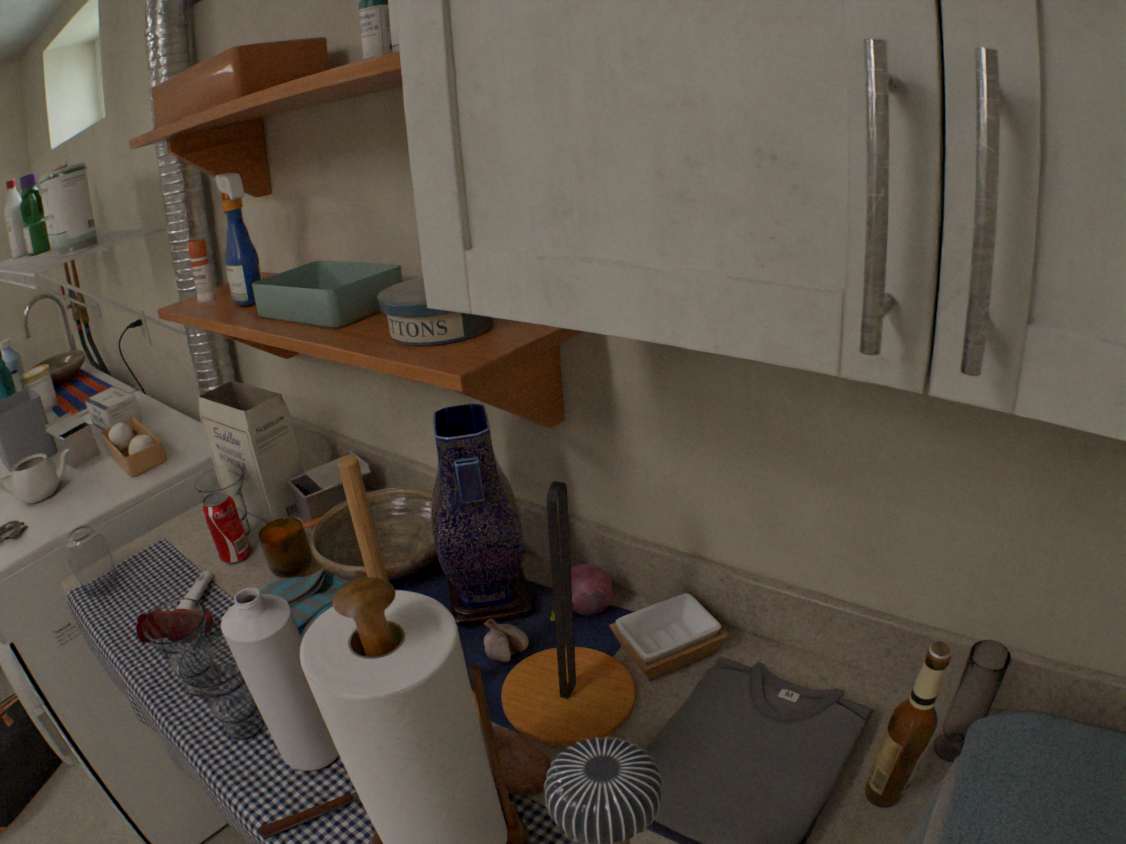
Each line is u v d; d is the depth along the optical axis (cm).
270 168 122.3
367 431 134.1
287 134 115.5
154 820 136.6
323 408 141.1
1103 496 60.7
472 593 98.2
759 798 66.5
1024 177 31.3
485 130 52.2
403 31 51.7
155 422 161.4
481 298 58.4
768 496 87.1
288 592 104.7
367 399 130.0
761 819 63.7
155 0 110.9
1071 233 31.4
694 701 80.0
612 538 103.0
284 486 125.4
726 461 88.8
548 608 102.6
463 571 93.5
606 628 97.8
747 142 41.0
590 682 87.1
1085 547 63.6
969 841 44.9
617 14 42.0
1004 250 33.6
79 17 167.7
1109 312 31.5
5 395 158.0
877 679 83.6
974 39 29.6
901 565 79.1
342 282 107.8
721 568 94.1
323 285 110.9
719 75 40.1
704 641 89.2
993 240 30.4
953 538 73.7
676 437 92.0
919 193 35.4
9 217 173.8
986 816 46.3
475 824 56.8
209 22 118.3
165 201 131.9
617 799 35.6
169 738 79.8
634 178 46.7
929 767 69.3
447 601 105.1
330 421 141.3
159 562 116.1
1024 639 71.8
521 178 52.1
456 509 91.4
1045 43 27.8
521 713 82.6
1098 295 31.6
